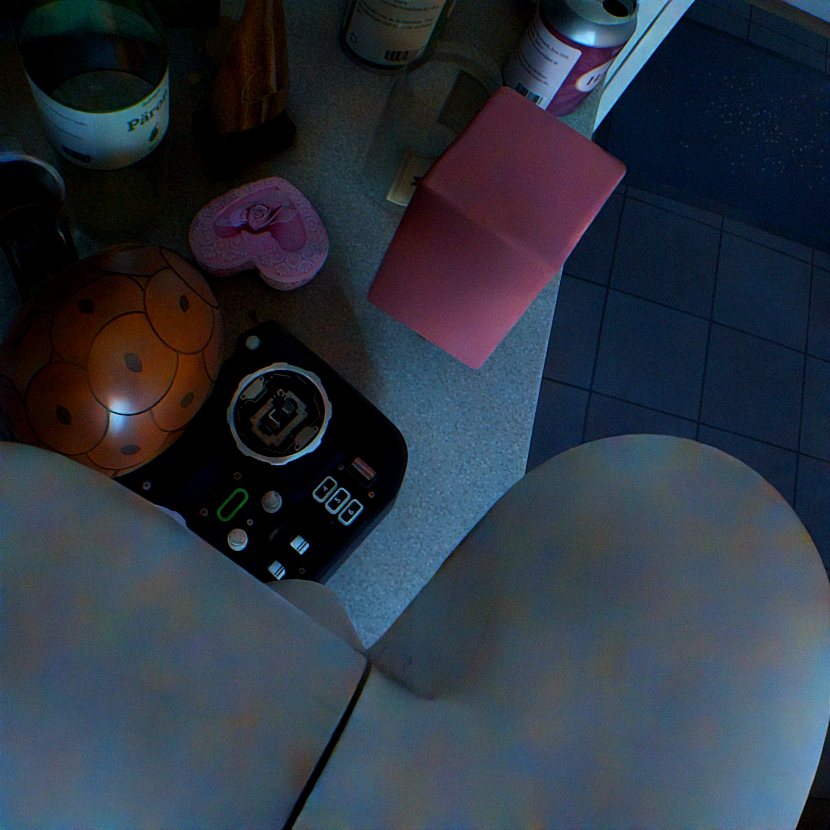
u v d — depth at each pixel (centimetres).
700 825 14.9
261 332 49.4
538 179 43.0
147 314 37.5
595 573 16.6
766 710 16.7
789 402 182.3
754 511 19.0
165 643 11.1
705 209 180.4
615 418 164.8
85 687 10.1
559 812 13.7
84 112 37.0
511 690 15.2
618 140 173.2
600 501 17.9
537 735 14.5
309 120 55.9
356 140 57.4
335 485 49.6
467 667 16.5
